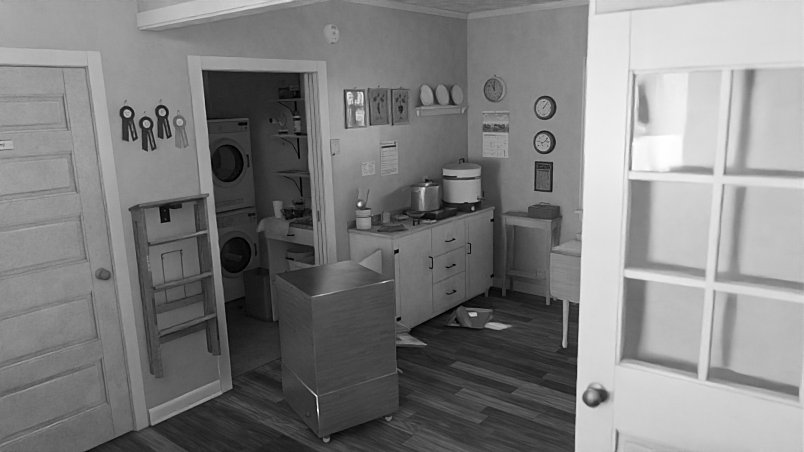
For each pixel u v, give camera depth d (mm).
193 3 2869
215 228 3718
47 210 2979
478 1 4898
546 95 5244
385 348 3357
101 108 3110
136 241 3314
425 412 3579
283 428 3449
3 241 2850
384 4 4692
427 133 5319
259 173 5742
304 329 3201
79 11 2993
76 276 3121
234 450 3244
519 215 5384
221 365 3863
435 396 3768
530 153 5440
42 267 3004
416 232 4591
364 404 3334
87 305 3188
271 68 3916
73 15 2973
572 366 4129
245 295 5281
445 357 4333
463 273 5169
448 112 5505
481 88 5636
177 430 3461
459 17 5493
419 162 5275
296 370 3400
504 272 5576
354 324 3223
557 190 5340
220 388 3879
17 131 2844
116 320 3312
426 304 4786
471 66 5661
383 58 4767
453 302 5095
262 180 5733
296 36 4067
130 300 3343
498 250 5840
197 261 3663
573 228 5309
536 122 5349
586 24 4916
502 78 5481
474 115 5736
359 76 4579
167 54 3372
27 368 2986
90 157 3111
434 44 5259
